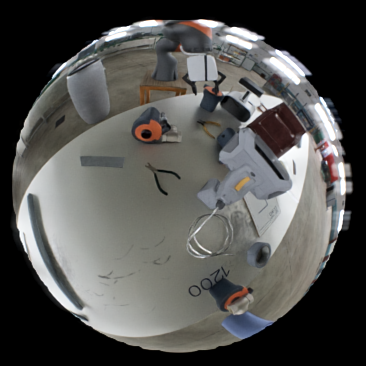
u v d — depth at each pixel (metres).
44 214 0.249
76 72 0.380
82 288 0.210
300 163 0.671
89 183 0.336
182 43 0.169
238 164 0.224
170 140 0.412
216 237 0.369
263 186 0.211
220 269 0.338
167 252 0.329
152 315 0.239
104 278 0.258
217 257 0.350
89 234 0.292
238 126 0.554
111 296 0.237
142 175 0.381
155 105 0.483
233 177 0.243
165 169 0.402
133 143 0.407
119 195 0.348
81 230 0.288
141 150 0.405
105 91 0.969
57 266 0.200
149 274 0.297
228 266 0.346
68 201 0.300
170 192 0.383
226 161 0.244
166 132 0.397
